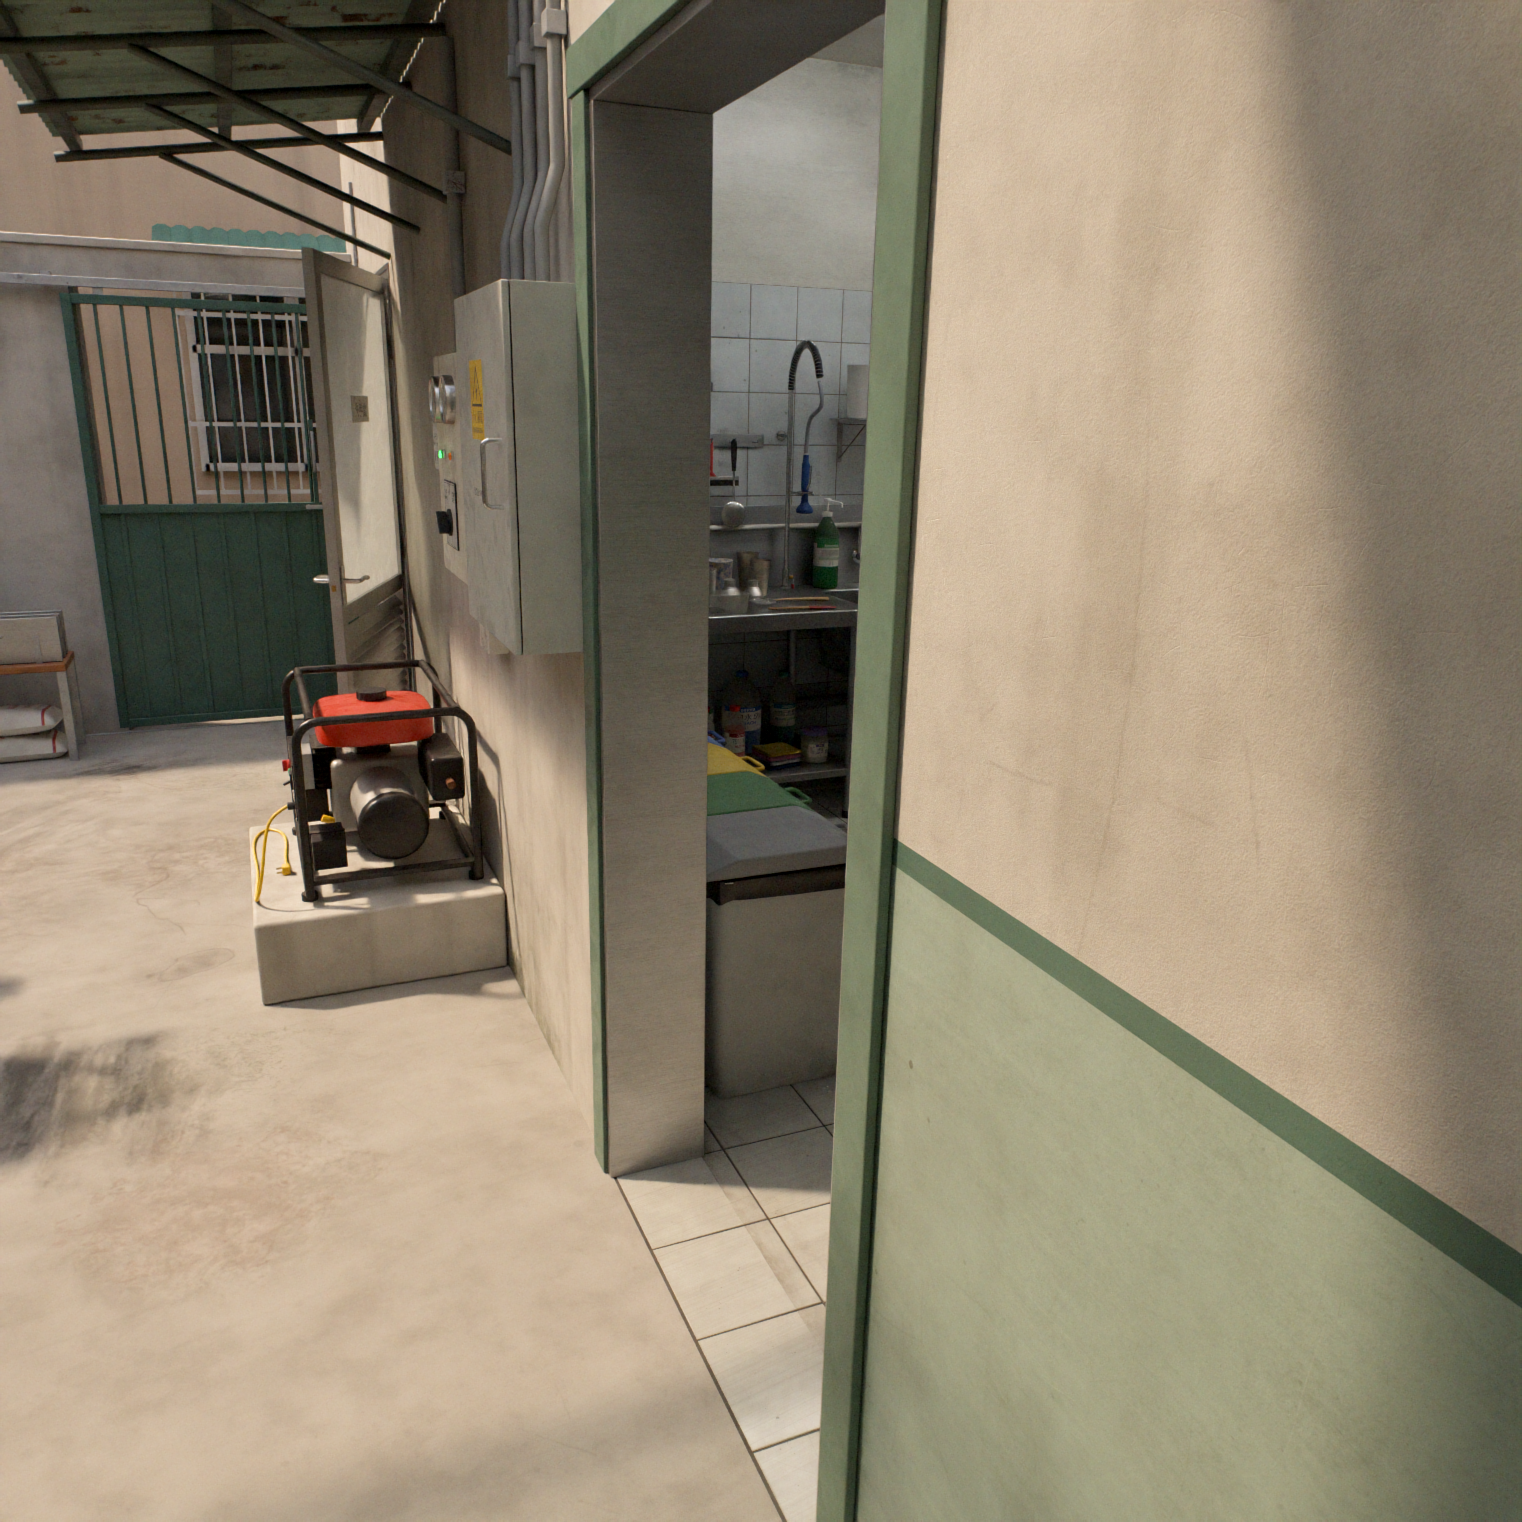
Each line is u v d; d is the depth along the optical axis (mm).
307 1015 3139
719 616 4248
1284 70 696
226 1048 2973
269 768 5225
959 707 1086
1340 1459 757
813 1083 2867
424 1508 1748
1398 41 629
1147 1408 932
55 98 3302
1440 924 655
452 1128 2663
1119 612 874
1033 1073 1033
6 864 4107
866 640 1206
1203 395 778
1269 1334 804
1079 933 954
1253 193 725
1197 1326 870
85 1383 1958
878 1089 1312
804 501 4674
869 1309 1390
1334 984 726
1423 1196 682
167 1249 2269
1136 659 862
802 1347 2061
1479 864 631
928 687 1134
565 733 2521
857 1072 1322
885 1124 1306
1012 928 1041
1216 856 807
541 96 2114
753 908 2653
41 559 5448
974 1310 1166
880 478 1148
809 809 2992
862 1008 1295
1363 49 648
